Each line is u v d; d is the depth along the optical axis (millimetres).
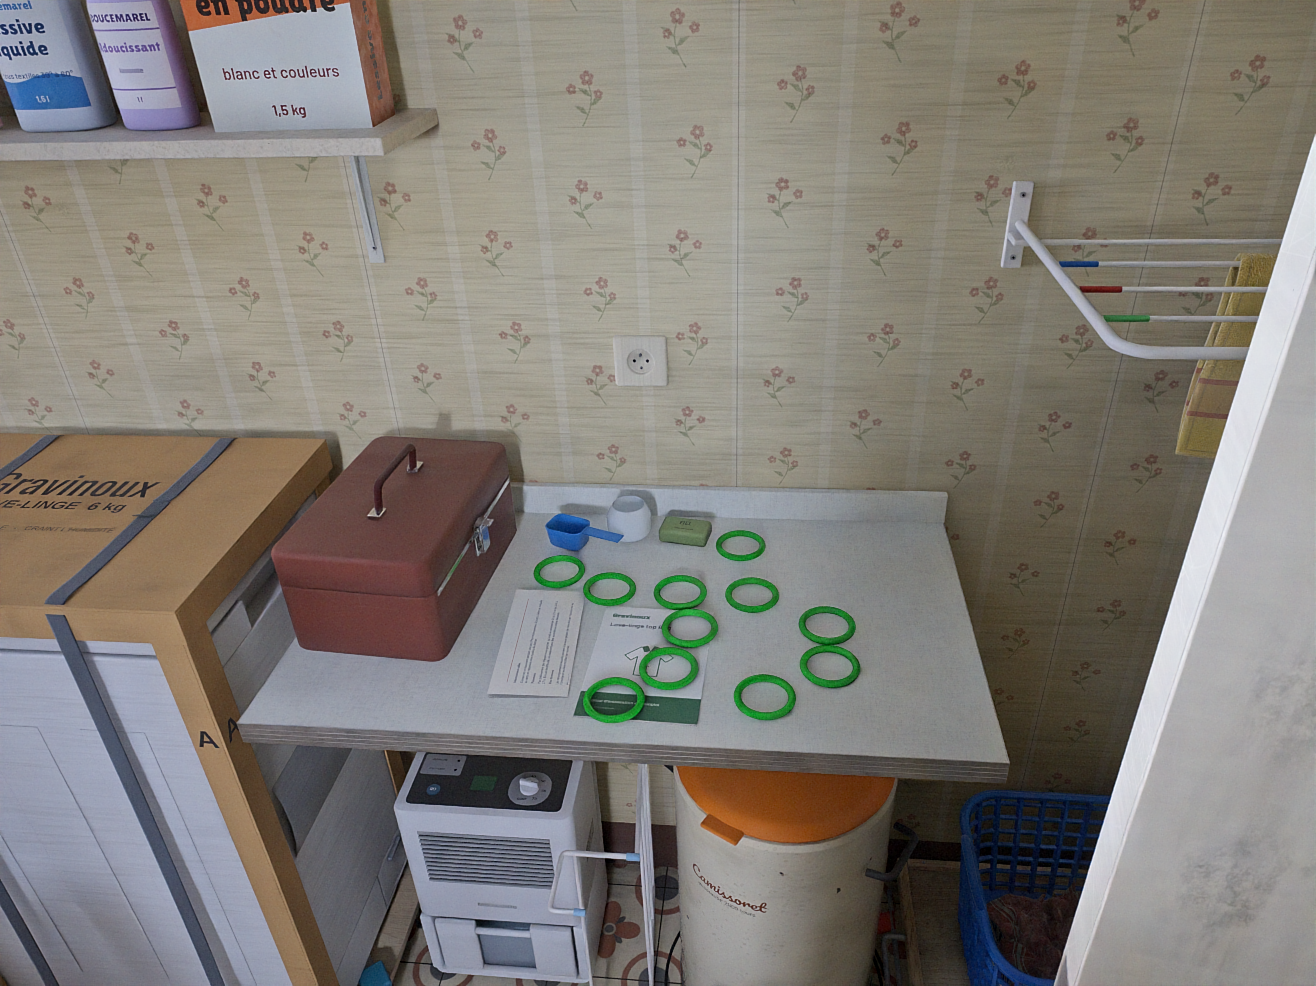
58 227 1354
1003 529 1456
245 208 1311
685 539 1407
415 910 1789
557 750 1092
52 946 1500
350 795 1584
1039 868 1803
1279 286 365
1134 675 1577
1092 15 1087
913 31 1114
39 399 1511
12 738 1242
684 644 1205
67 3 1093
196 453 1412
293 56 1062
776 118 1179
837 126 1177
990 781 1049
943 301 1279
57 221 1349
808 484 1449
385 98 1141
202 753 1211
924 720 1091
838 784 1343
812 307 1302
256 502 1282
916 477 1424
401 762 1791
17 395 1512
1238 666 426
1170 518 1416
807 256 1266
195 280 1375
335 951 1542
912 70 1136
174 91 1109
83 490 1327
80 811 1309
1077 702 1620
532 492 1489
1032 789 1738
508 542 1419
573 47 1161
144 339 1435
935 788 1762
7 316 1438
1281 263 366
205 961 1424
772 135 1190
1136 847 496
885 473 1426
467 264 1320
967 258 1246
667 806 1863
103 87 1157
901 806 1796
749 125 1187
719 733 1084
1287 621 408
